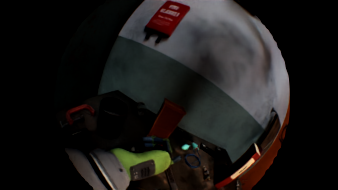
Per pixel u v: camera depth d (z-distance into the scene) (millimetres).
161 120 318
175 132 515
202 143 530
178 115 315
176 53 501
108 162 60
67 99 301
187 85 542
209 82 523
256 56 422
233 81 501
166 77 543
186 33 460
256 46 397
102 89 615
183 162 329
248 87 493
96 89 594
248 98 512
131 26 470
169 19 409
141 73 552
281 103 449
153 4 406
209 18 408
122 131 313
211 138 618
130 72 557
